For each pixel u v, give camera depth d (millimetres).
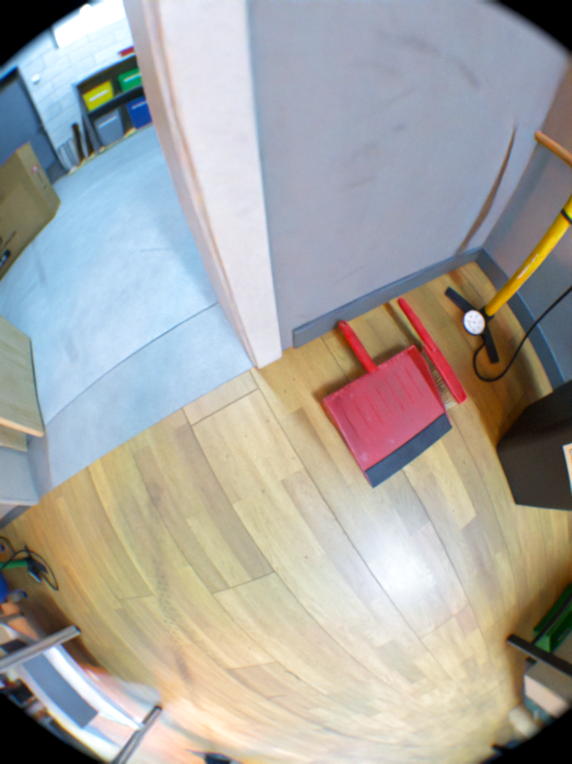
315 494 566
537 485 409
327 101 146
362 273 517
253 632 449
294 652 423
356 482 571
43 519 498
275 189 246
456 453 582
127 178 991
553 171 208
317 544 531
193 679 344
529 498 447
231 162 178
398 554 516
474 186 359
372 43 58
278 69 93
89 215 907
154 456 587
